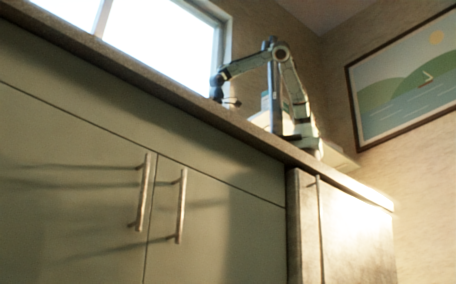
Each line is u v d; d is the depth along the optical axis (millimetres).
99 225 819
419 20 2529
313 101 2761
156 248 888
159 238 903
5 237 684
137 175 925
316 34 3183
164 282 869
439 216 1997
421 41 2449
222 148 1139
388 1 2789
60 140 828
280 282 1099
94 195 836
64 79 884
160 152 992
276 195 1219
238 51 2397
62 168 809
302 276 1105
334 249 1245
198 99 1085
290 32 2908
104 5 1927
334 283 1186
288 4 2957
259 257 1082
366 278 1308
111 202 857
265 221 1147
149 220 908
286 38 2835
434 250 1950
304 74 2814
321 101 2835
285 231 1188
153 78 1006
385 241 1475
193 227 976
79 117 879
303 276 1107
